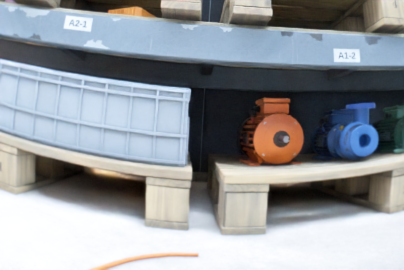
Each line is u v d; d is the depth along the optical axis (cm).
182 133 71.4
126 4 113.2
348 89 128.7
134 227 54.3
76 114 69.2
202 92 132.0
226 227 56.5
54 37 74.8
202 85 124.4
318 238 50.8
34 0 78.7
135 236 48.8
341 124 90.3
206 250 45.8
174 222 57.4
